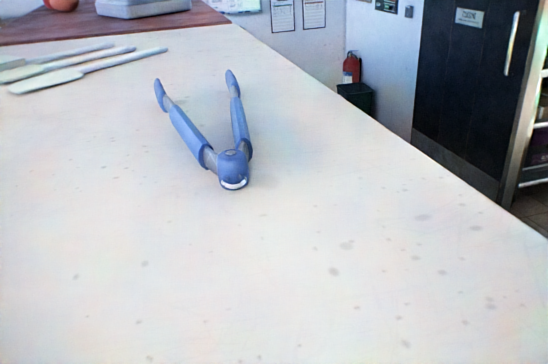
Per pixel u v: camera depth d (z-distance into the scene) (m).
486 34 2.455
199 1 1.371
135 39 0.822
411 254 0.221
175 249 0.236
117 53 0.700
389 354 0.169
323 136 0.362
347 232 0.241
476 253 0.219
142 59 0.663
